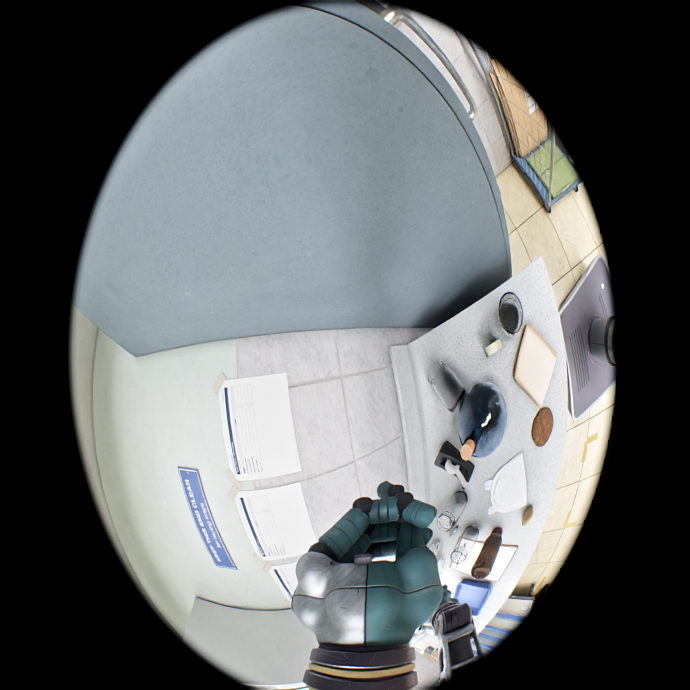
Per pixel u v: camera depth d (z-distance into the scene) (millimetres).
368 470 440
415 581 51
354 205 156
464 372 383
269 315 325
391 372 560
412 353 584
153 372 195
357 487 412
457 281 351
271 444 348
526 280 150
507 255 216
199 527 157
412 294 391
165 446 177
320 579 67
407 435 502
